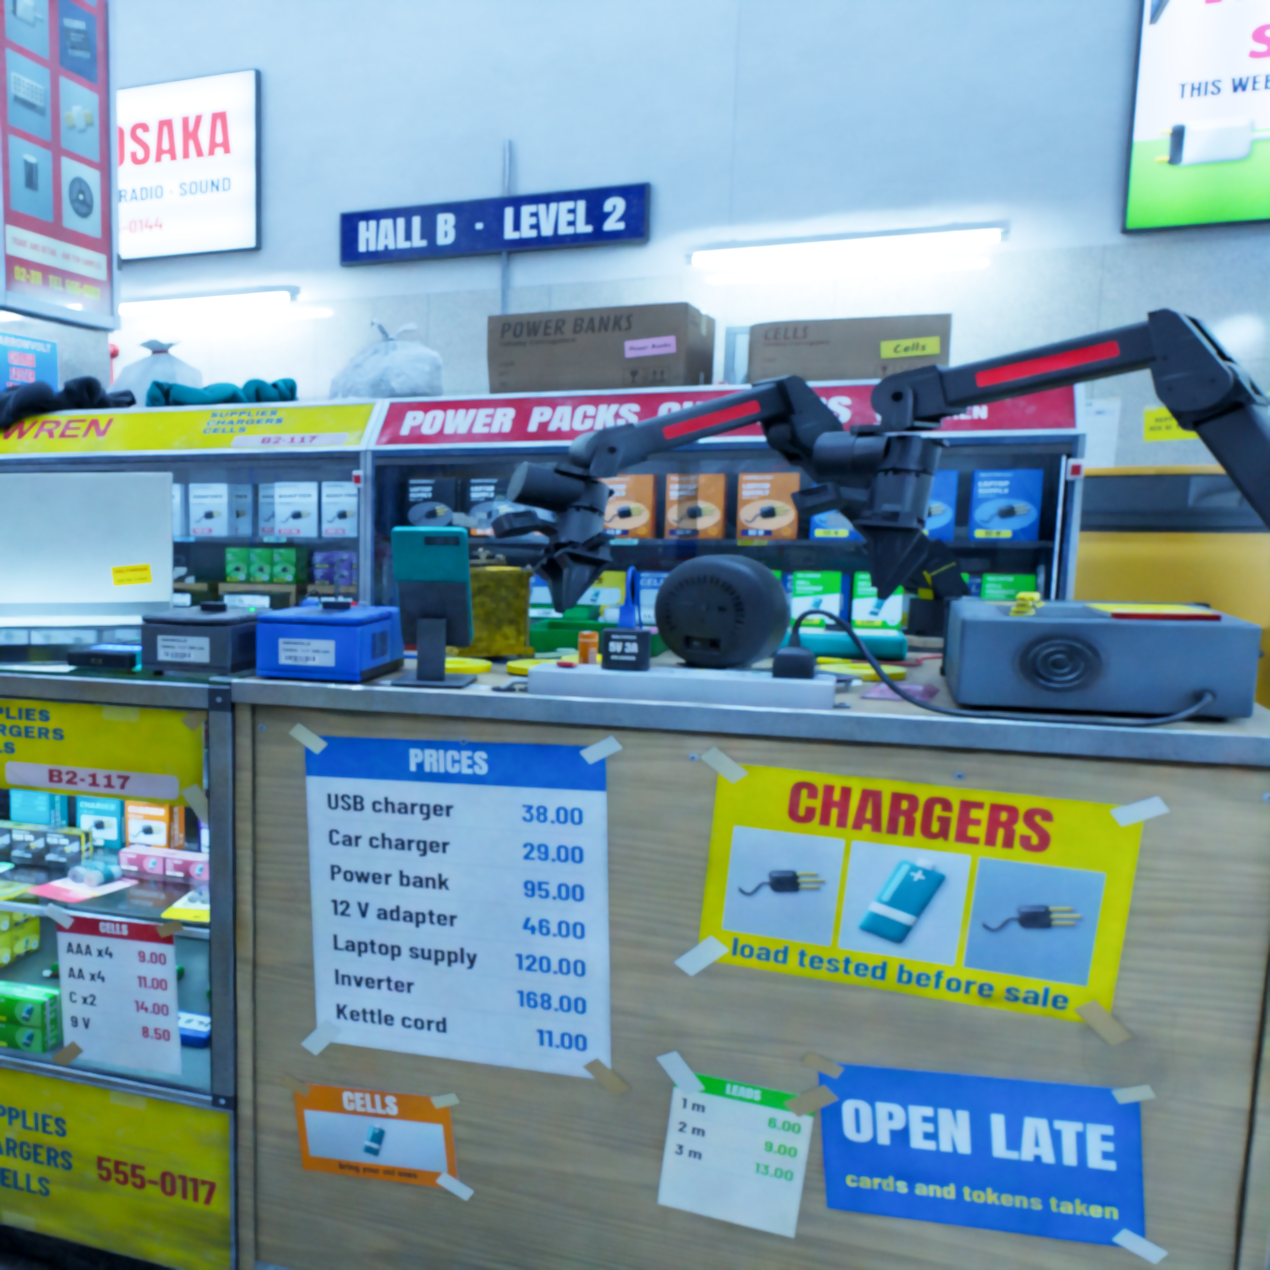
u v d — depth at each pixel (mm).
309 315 7181
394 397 3165
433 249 6800
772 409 1658
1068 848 1127
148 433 3211
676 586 1487
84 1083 1568
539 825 1313
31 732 1542
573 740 1289
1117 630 1132
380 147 6904
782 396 1657
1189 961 1103
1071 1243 1167
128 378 3927
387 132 6878
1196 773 1084
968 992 1174
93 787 1517
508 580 1553
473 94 6676
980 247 5870
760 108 6155
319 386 7211
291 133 7089
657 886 1275
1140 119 5525
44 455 3279
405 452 2901
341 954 1420
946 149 5874
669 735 1252
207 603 1522
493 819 1332
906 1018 1199
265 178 7182
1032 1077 1163
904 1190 1218
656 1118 1305
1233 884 1083
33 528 1734
